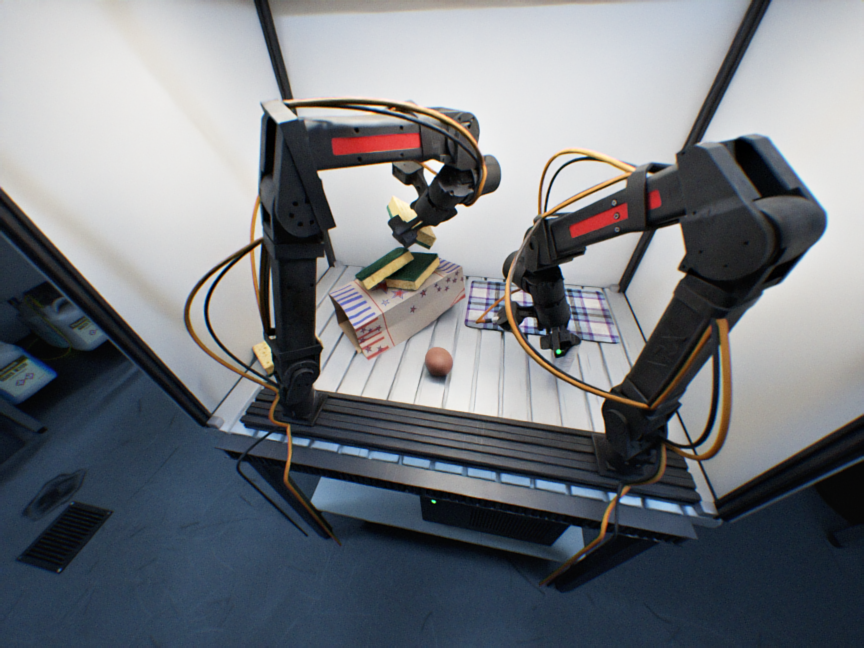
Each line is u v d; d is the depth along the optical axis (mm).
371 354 714
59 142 359
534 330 768
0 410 1351
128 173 430
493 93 647
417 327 767
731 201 245
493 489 504
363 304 719
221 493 1282
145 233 460
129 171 431
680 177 271
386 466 535
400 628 978
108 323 410
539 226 456
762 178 284
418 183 548
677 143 647
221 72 552
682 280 312
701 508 463
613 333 755
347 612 1007
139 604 1030
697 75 574
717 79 568
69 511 1251
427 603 1020
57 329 1568
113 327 416
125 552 1138
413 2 578
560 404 617
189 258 532
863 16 358
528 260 505
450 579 1064
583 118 647
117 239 426
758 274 253
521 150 707
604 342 737
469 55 613
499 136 696
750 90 511
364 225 907
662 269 707
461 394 637
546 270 529
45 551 1141
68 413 1577
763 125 478
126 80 416
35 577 1088
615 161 340
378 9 593
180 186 503
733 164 250
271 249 379
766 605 1002
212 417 587
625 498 488
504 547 938
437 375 646
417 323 765
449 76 641
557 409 621
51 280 364
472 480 515
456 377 670
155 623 996
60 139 360
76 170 376
